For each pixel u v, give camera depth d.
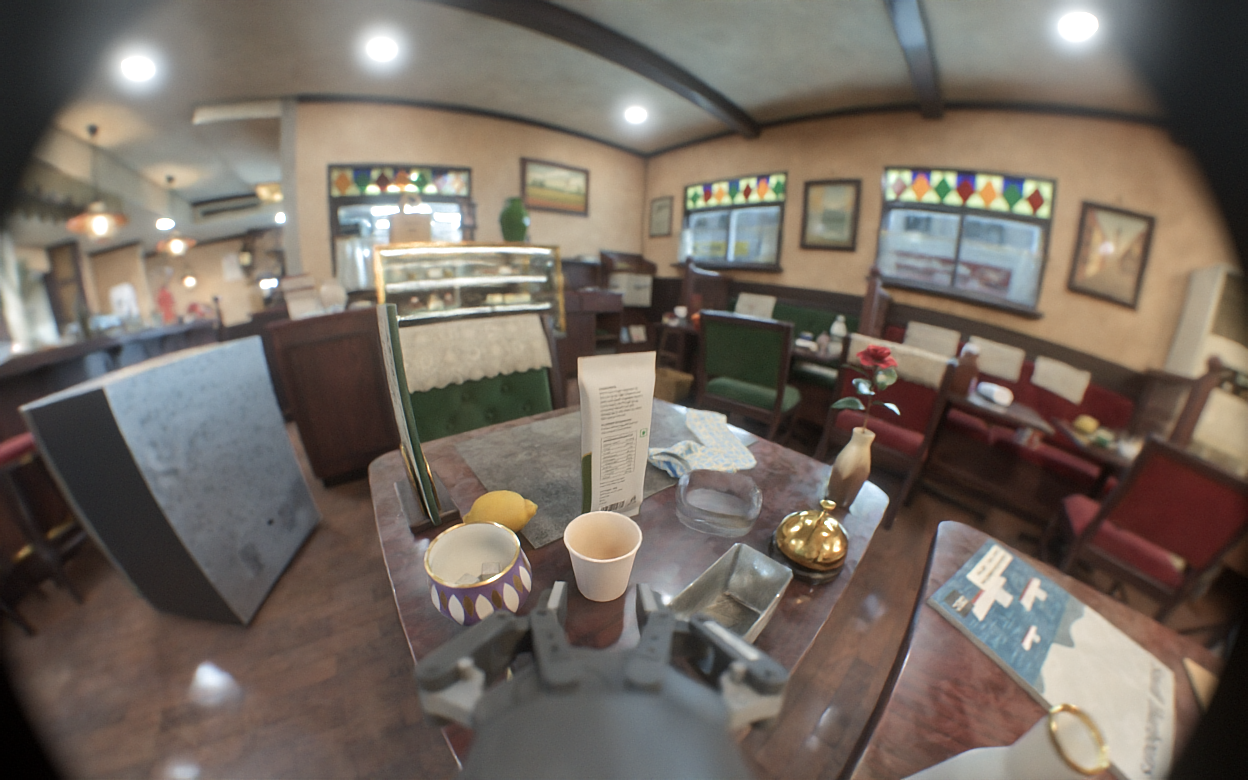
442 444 0.526
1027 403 1.299
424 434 0.758
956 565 0.278
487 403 0.845
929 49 0.704
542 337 0.944
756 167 2.375
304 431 1.230
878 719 0.158
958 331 1.642
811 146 1.951
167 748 0.277
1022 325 1.289
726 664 0.116
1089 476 0.873
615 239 3.462
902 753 0.130
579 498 0.404
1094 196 0.667
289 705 0.517
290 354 1.084
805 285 2.457
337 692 0.592
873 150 1.626
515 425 0.606
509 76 1.624
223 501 0.664
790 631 0.236
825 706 0.631
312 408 1.226
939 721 0.141
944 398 0.969
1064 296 1.021
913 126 1.338
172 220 1.675
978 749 0.082
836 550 0.270
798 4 0.797
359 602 0.864
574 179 2.863
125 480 0.390
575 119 2.369
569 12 1.026
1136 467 0.400
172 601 0.558
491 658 0.132
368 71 1.228
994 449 1.291
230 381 0.708
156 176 1.174
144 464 0.410
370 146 1.726
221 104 0.897
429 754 0.518
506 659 0.133
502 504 0.318
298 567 0.935
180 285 2.612
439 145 2.032
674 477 0.455
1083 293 0.910
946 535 0.326
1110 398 0.875
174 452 0.502
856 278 2.113
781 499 0.413
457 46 1.212
